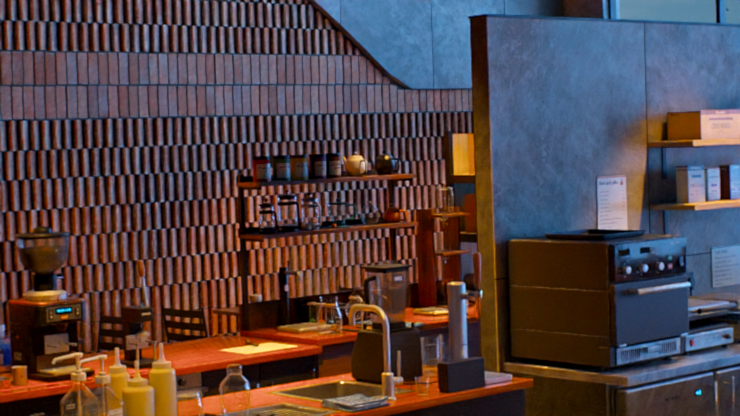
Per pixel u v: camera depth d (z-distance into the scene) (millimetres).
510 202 6195
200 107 10112
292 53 10620
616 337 5745
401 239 11346
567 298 5910
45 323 6091
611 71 6609
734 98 7207
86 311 9546
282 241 10577
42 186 9370
